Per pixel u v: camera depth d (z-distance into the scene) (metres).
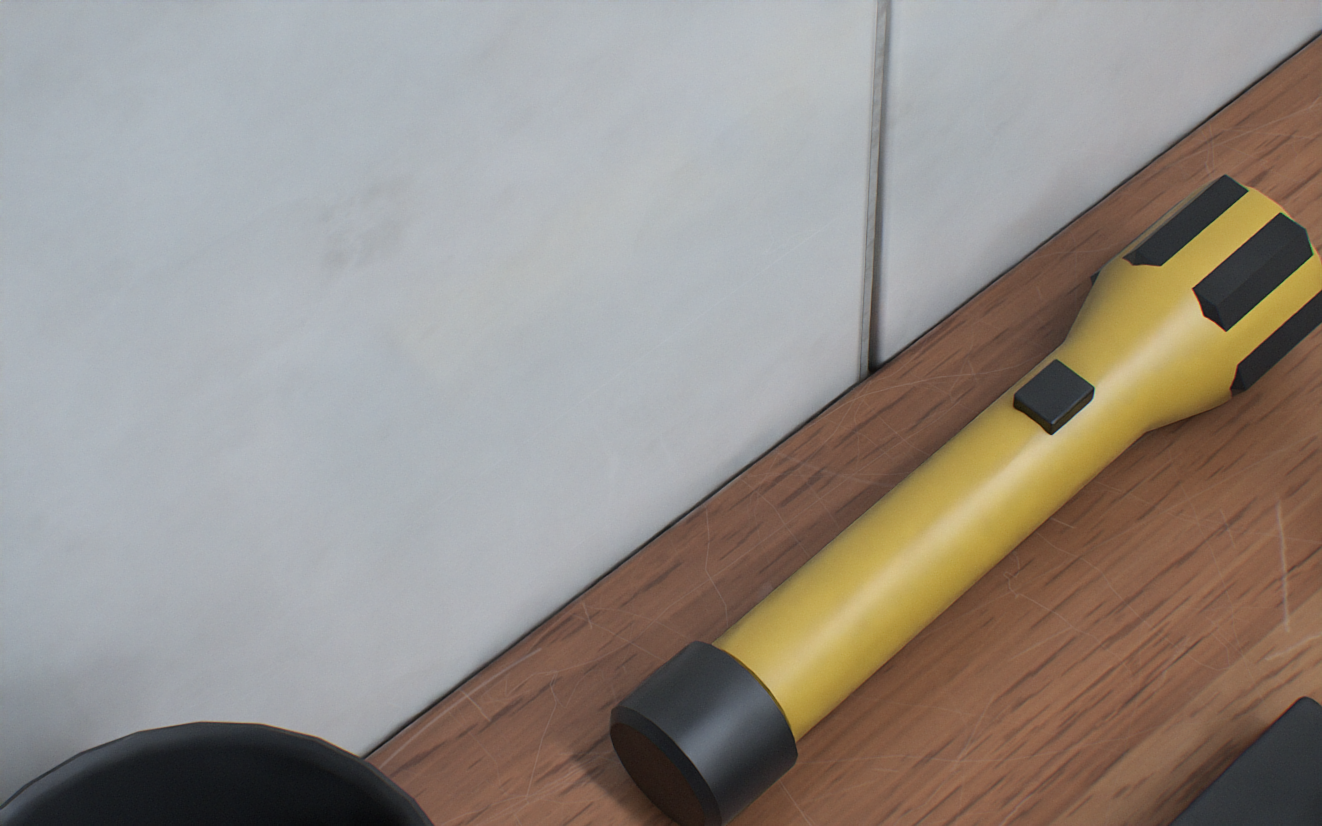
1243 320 0.539
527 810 0.512
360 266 0.430
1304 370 0.567
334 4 0.388
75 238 0.381
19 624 0.425
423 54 0.409
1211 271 0.539
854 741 0.519
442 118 0.421
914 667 0.528
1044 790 0.512
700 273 0.503
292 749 0.406
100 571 0.431
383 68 0.404
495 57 0.421
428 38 0.407
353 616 0.491
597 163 0.458
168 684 0.463
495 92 0.427
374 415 0.457
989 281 0.587
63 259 0.382
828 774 0.515
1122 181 0.603
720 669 0.495
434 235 0.438
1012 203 0.573
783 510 0.550
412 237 0.435
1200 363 0.537
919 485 0.521
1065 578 0.539
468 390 0.473
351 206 0.419
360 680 0.506
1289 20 0.613
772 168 0.498
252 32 0.380
